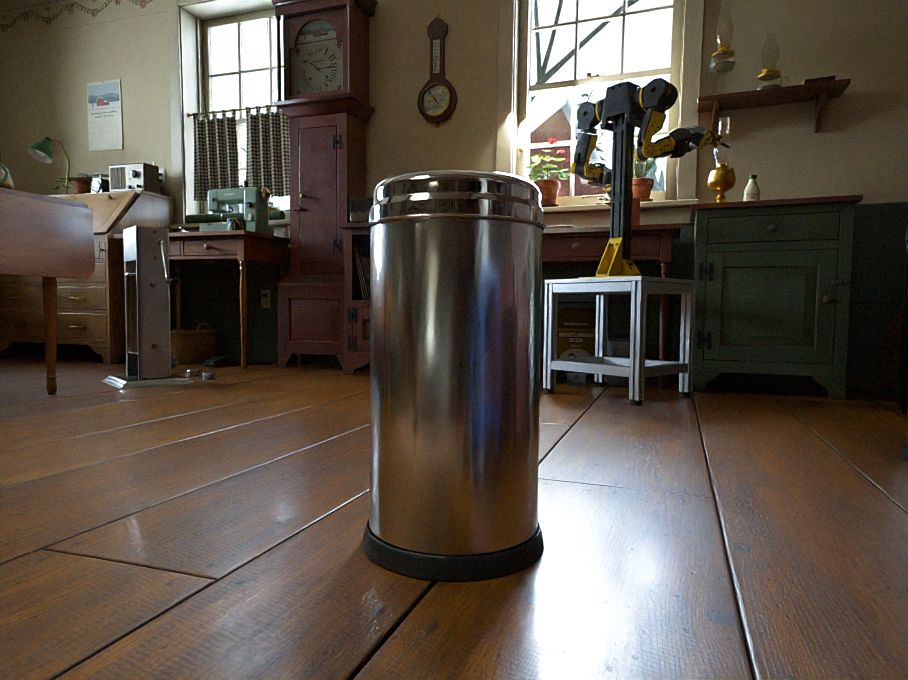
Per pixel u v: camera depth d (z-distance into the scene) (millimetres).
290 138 3471
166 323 2752
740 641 657
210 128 4001
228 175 3974
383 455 828
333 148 3377
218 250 3406
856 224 2769
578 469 1335
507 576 799
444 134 3419
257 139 3905
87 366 3497
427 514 791
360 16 3416
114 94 4214
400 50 3488
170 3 3999
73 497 1121
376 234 832
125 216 3709
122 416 1933
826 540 948
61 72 4373
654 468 1354
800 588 784
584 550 888
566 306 3224
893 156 2716
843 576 822
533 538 851
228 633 659
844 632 682
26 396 2343
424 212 772
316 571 810
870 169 2746
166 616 696
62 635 659
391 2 3493
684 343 2476
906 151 2700
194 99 4116
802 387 2849
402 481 805
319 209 3427
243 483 1209
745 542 934
